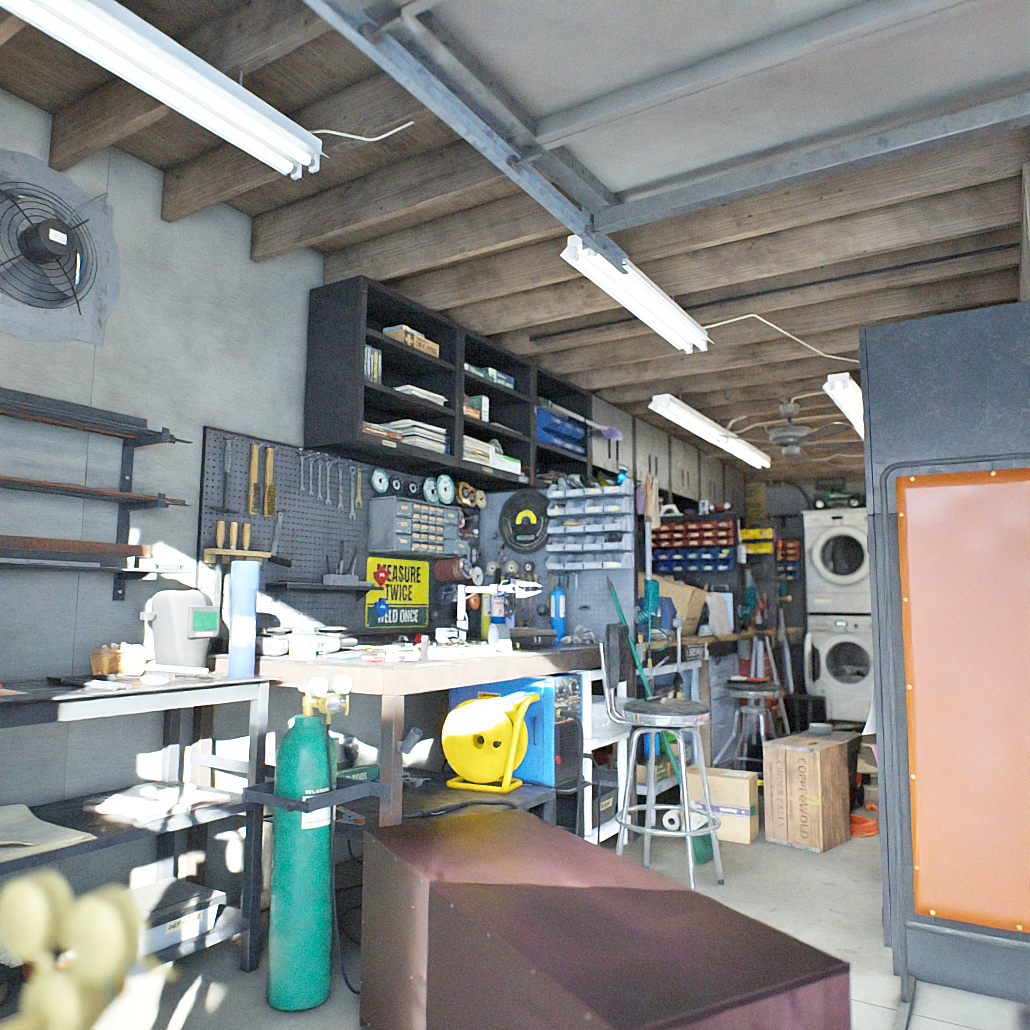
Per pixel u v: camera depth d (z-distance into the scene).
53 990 0.633
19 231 2.565
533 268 3.464
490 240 3.092
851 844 3.788
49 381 2.510
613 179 2.213
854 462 7.649
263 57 2.024
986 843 2.149
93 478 2.617
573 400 5.158
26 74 2.363
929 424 2.537
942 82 1.785
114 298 2.712
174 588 2.852
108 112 2.373
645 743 3.906
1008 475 2.214
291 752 2.272
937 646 2.264
